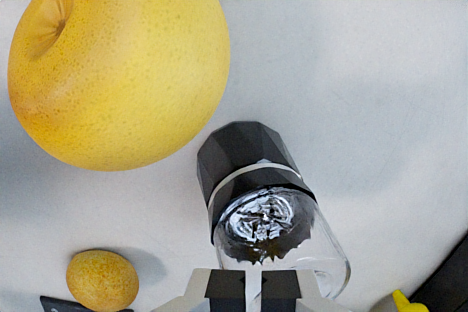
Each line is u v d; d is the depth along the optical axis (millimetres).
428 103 213
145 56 75
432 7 167
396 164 242
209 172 166
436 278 395
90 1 70
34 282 233
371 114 207
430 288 400
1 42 124
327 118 201
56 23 82
